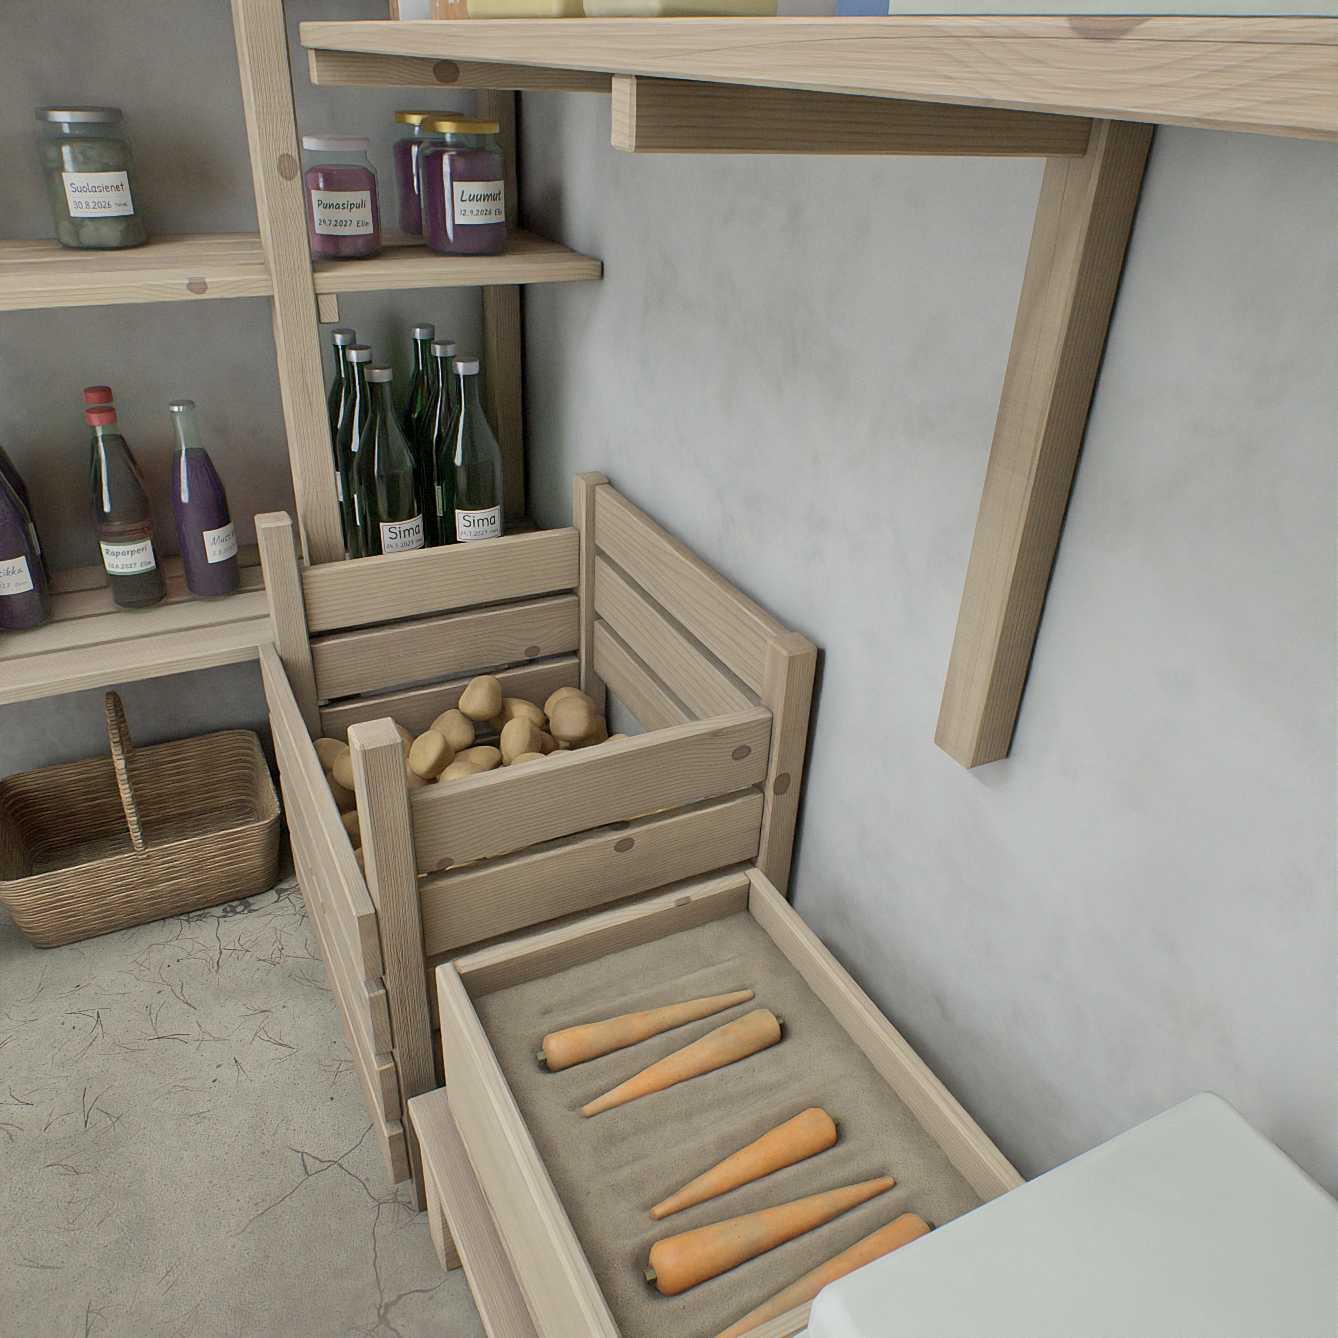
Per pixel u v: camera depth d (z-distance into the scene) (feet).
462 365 4.077
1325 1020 1.908
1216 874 2.062
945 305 2.425
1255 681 1.907
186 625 4.152
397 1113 3.217
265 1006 4.204
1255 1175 1.776
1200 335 1.872
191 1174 3.566
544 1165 2.455
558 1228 2.200
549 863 3.060
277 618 3.881
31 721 4.769
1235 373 1.827
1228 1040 2.110
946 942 2.890
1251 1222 1.701
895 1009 3.182
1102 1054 2.435
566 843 3.090
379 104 4.264
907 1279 1.601
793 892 3.610
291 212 3.412
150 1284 3.242
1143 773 2.176
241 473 4.688
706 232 3.290
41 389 4.190
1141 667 2.129
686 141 1.528
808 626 3.206
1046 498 2.168
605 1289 2.208
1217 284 1.824
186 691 5.034
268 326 4.461
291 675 4.009
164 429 4.463
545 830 2.995
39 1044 3.992
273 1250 3.355
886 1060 2.683
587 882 3.164
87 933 4.434
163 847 4.353
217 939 4.502
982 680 2.363
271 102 3.247
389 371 3.966
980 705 2.391
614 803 3.066
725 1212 2.391
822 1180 2.481
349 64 3.217
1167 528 2.012
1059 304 1.971
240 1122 3.748
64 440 4.311
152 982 4.281
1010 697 2.417
